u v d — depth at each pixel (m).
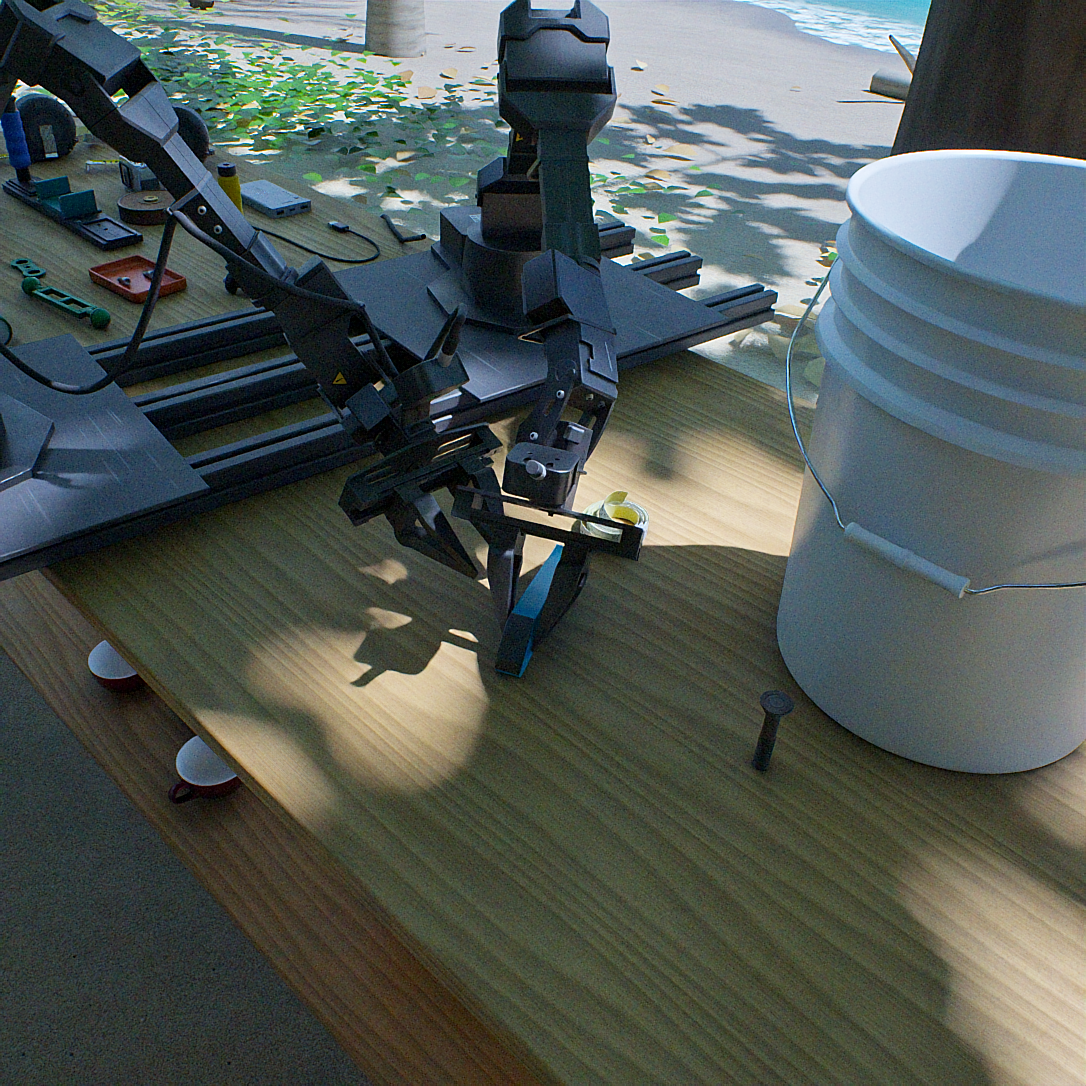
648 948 0.619
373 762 0.726
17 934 1.462
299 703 0.768
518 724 0.763
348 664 0.805
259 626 0.835
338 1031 1.153
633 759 0.741
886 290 0.602
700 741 0.758
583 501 1.004
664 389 1.201
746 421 1.149
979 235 0.777
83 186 1.680
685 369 1.245
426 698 0.779
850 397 0.664
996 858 0.685
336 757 0.728
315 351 0.858
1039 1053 0.576
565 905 0.641
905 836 0.696
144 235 1.514
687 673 0.816
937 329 0.579
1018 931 0.640
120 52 0.744
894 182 0.723
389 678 0.795
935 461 0.616
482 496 0.833
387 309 1.231
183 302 1.330
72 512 0.869
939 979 0.611
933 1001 0.599
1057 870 0.679
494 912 0.634
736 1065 0.564
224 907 1.273
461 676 0.800
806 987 0.603
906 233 0.759
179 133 1.725
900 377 0.614
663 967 0.610
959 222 0.769
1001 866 0.680
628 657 0.827
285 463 0.996
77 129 1.903
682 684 0.806
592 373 0.798
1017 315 0.542
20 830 1.606
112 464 0.932
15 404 0.992
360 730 0.750
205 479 0.939
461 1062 1.132
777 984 0.604
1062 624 0.646
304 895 1.292
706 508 1.005
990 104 1.433
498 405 1.129
